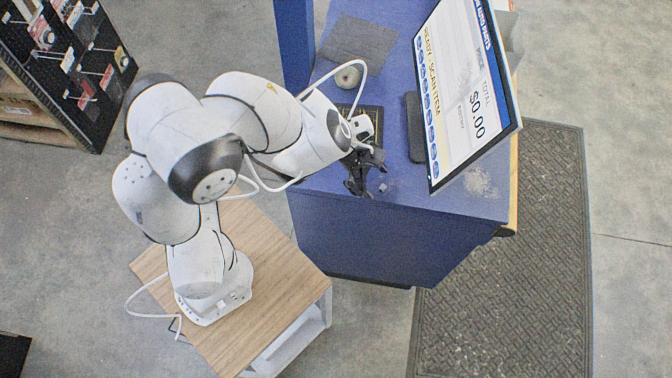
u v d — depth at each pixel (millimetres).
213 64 2660
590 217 2269
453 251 1488
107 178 2363
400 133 1300
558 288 2119
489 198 1219
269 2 2863
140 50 2713
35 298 2101
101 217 2274
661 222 2255
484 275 2146
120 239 2227
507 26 1272
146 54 2699
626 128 2490
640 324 2043
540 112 2527
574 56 2700
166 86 626
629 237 2223
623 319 2055
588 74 2644
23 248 2204
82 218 2271
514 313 2075
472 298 2103
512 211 1233
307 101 962
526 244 2210
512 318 2063
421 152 1257
